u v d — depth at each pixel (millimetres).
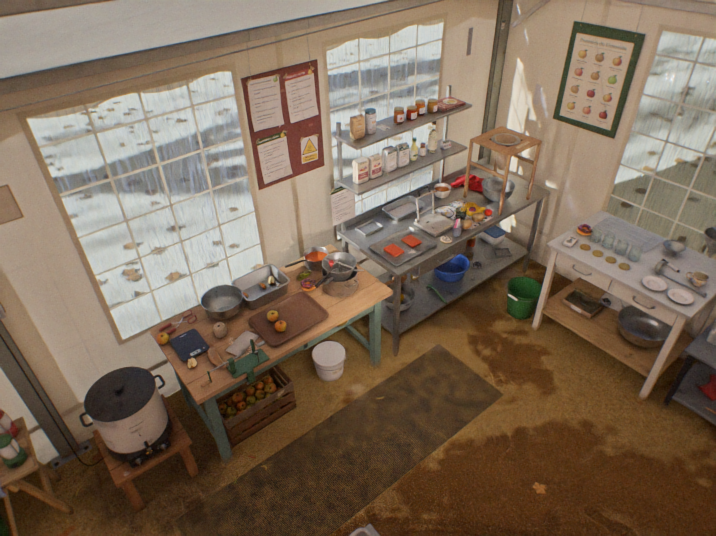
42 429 3120
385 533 2905
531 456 3256
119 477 2832
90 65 2365
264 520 2985
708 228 3224
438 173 4483
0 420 2732
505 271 4732
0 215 2479
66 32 1296
